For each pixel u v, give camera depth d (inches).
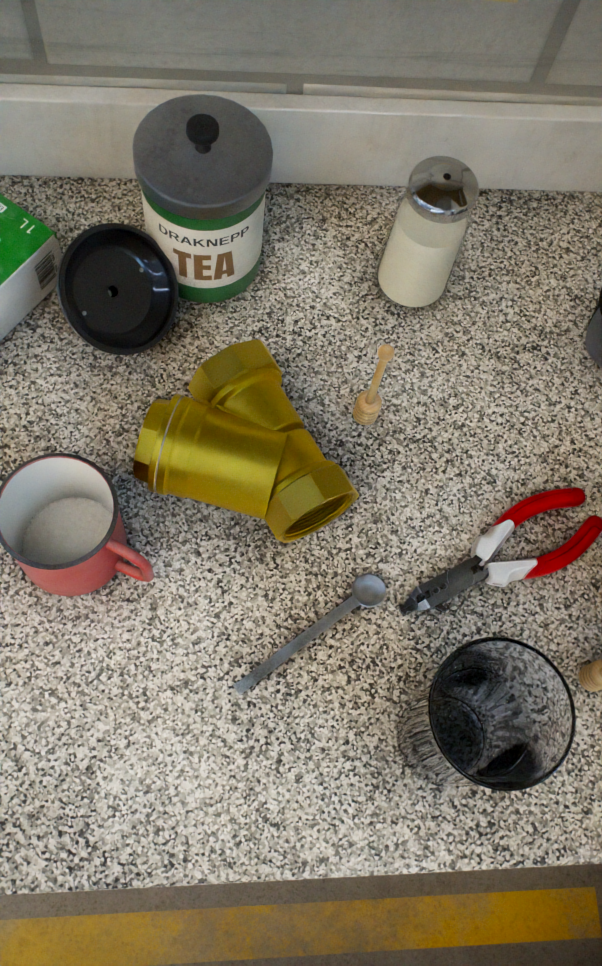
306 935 56.08
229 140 26.20
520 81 29.47
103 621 26.29
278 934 55.95
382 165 31.66
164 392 29.02
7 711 25.16
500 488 28.98
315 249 31.49
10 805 24.33
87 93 28.47
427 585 27.09
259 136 26.37
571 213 33.11
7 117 28.80
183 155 25.85
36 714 25.21
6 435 28.00
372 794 25.33
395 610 27.24
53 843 24.11
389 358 25.45
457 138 30.58
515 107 29.97
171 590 26.80
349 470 28.70
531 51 28.34
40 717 25.19
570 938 57.48
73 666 25.76
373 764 25.61
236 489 25.67
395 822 25.13
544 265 32.18
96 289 27.73
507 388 30.29
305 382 29.64
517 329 31.14
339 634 26.82
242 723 25.66
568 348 31.07
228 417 26.18
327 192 32.38
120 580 26.76
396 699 26.32
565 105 30.22
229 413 26.58
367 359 30.16
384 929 56.63
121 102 28.49
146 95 28.66
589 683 26.48
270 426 26.23
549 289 31.85
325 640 26.72
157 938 55.23
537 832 25.40
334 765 25.50
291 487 25.48
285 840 24.69
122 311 28.30
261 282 30.81
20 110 28.55
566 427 29.99
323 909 56.69
